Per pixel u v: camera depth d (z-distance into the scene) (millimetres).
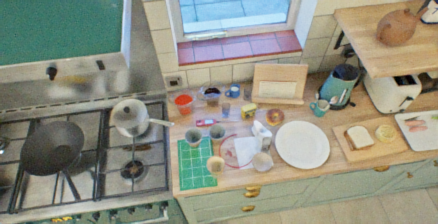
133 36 1278
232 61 1516
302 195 1724
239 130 1480
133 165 1398
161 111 1607
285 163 1372
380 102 1489
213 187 1312
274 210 1939
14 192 1324
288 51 1511
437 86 1527
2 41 666
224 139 1446
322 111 1461
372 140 1368
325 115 1524
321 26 1390
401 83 1414
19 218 1278
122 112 1424
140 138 1511
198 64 1496
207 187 1312
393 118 1506
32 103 1548
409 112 1526
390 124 1462
